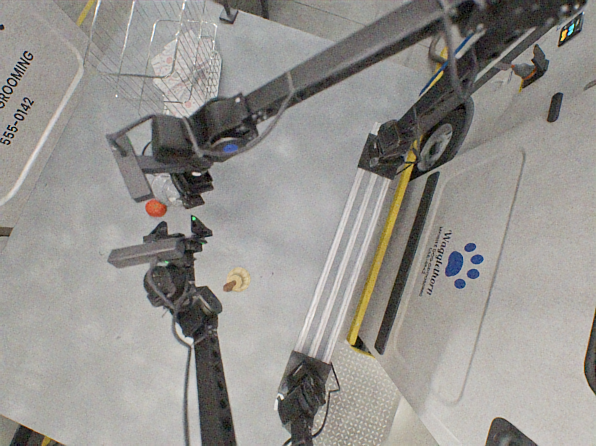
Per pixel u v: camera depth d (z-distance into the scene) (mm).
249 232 750
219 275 732
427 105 447
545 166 751
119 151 334
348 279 733
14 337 704
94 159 776
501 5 213
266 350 706
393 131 559
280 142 788
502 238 821
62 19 813
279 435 676
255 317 717
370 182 752
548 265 636
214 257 739
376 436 1431
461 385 763
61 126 949
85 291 723
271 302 723
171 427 677
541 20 240
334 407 1451
